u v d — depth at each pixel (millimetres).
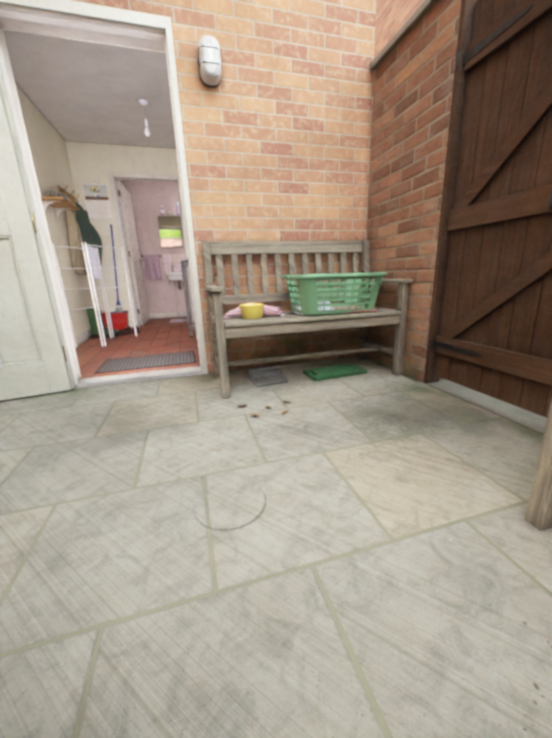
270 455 1231
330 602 674
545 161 1243
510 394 1490
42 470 1188
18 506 1000
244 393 1901
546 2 1160
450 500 958
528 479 1041
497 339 1521
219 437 1387
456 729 480
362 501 969
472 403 1640
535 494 833
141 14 1700
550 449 784
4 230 1716
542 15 1187
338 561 768
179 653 590
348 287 2268
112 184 4209
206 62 1749
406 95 1845
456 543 806
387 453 1218
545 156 1241
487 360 1558
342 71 2047
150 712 511
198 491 1037
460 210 1610
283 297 2232
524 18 1234
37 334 1890
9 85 1685
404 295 1974
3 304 1800
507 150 1355
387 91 1994
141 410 1706
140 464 1206
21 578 753
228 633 620
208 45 1733
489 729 479
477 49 1427
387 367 2326
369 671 554
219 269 2087
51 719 507
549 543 796
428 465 1133
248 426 1482
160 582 730
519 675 541
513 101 1330
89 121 3500
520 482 1028
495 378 1555
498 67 1374
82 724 500
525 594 674
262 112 1980
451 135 1585
